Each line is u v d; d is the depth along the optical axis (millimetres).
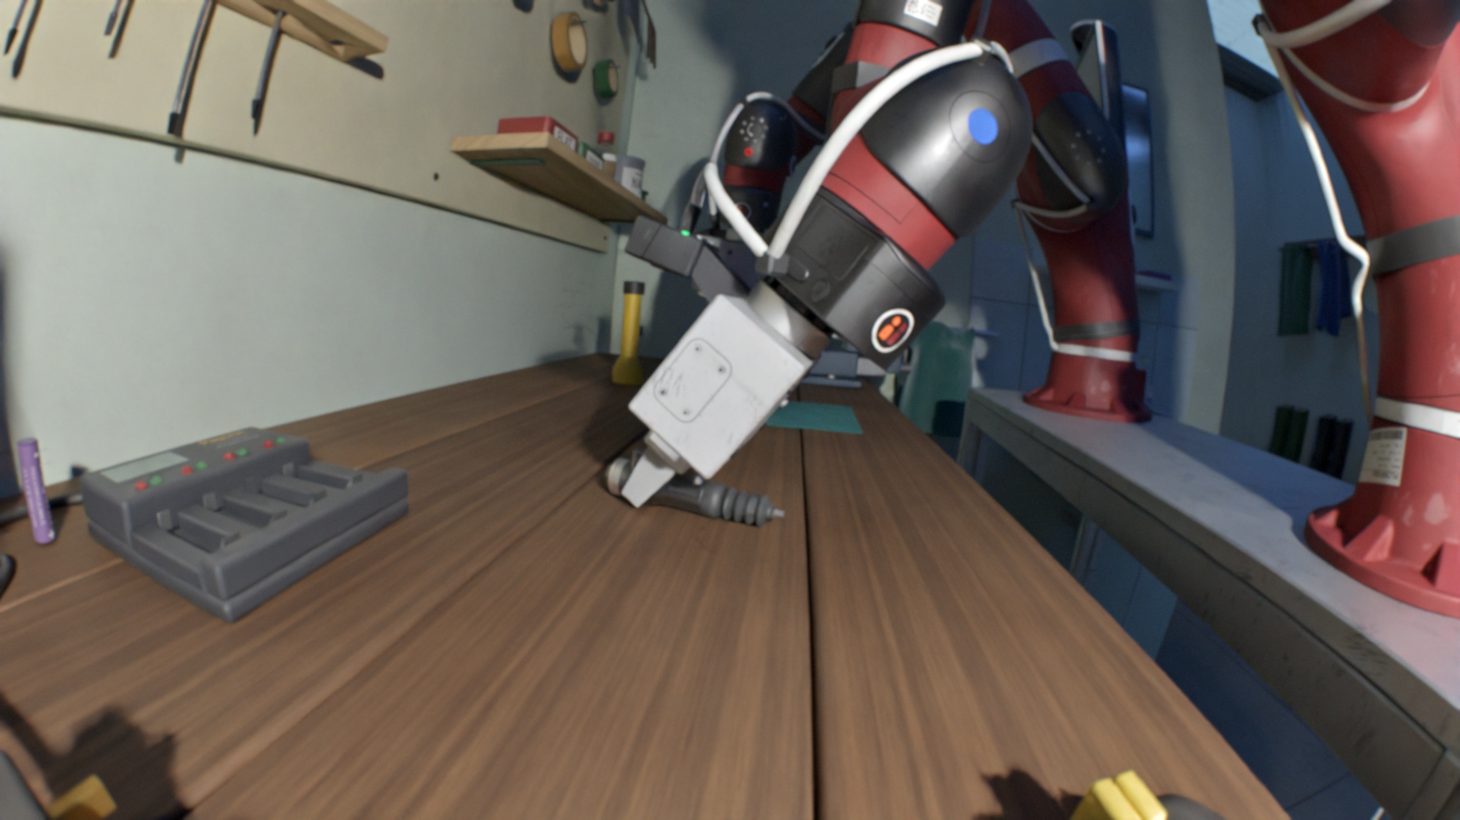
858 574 276
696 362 285
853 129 236
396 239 574
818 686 182
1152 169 1210
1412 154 132
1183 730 128
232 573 146
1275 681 160
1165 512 315
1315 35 119
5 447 135
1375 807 366
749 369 279
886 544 317
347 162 450
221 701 107
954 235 294
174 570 141
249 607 153
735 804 124
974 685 178
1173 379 1256
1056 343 777
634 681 177
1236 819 79
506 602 217
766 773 137
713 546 302
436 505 307
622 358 850
